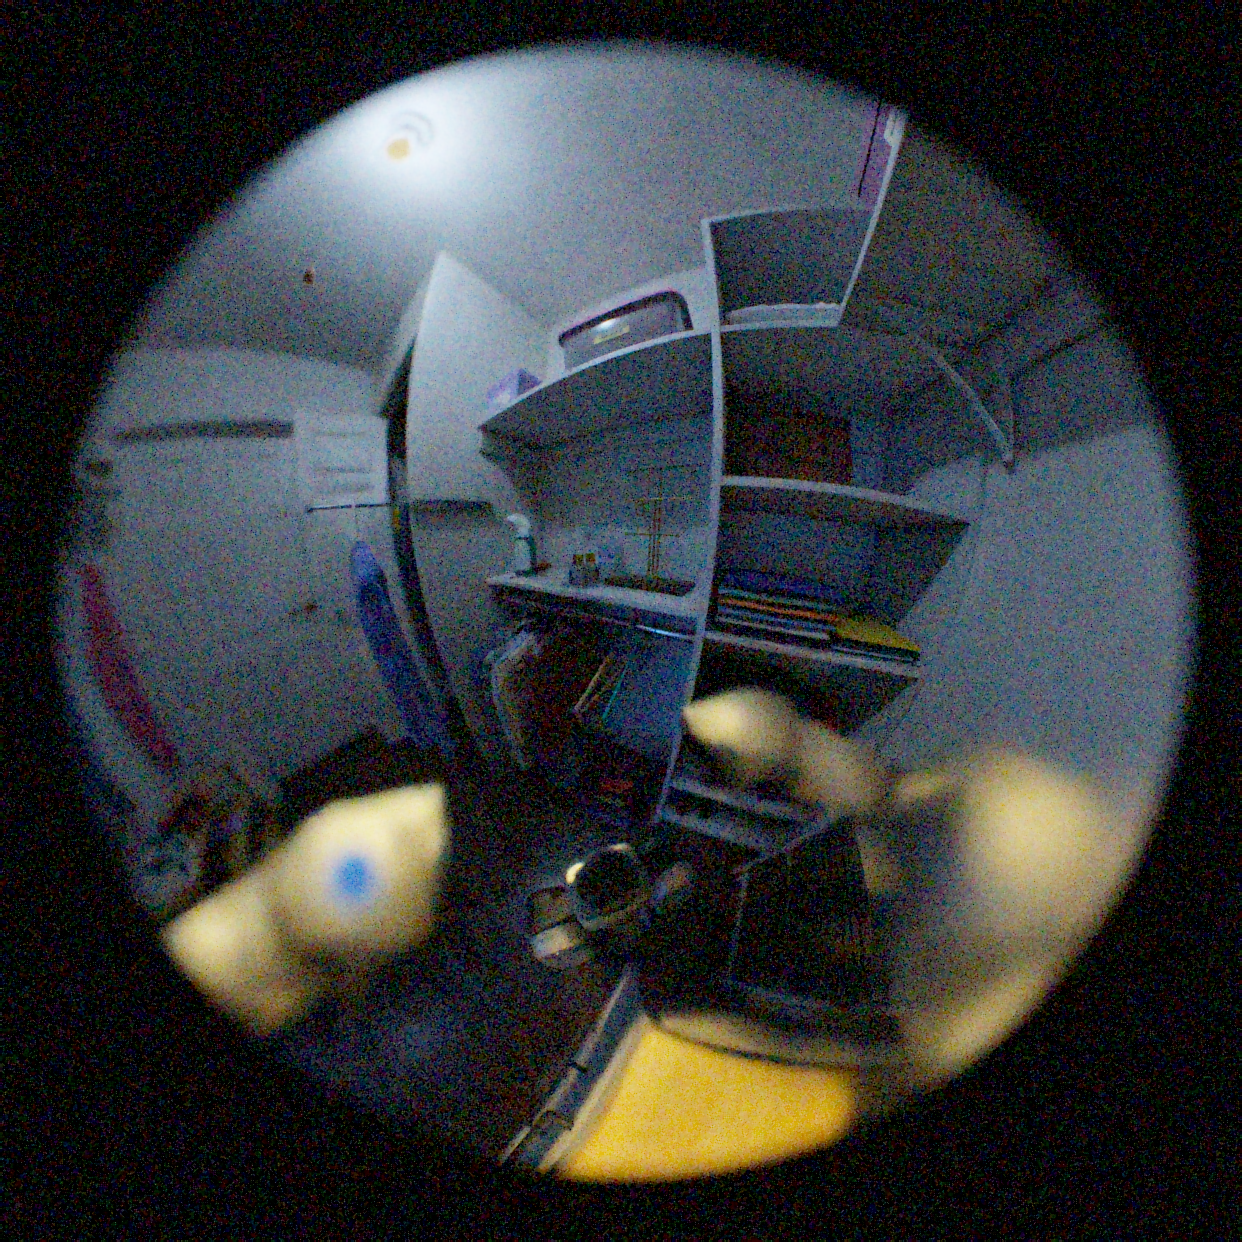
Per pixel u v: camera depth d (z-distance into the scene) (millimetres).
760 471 439
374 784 710
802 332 205
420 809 75
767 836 630
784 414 371
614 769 1041
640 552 855
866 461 415
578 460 851
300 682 642
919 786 63
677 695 969
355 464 623
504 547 874
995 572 127
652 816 847
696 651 490
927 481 248
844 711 505
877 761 101
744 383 399
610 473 809
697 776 699
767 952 184
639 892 208
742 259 207
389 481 919
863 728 397
